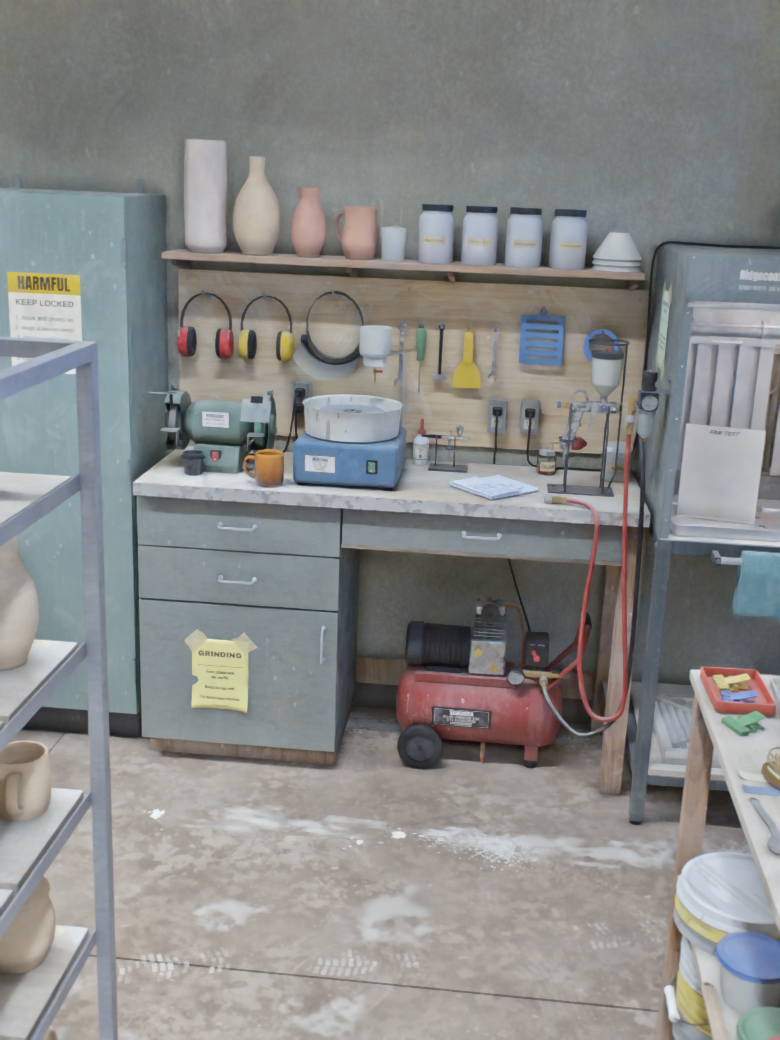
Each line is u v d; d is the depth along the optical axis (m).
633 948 2.837
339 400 3.605
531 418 3.674
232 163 3.617
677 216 3.529
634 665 3.927
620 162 3.504
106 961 1.950
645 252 3.566
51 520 3.564
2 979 1.821
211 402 3.529
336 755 3.707
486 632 3.609
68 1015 2.544
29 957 1.819
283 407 3.792
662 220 3.536
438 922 2.906
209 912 2.911
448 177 3.564
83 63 3.581
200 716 3.592
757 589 3.078
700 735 2.166
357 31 3.479
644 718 3.288
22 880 1.649
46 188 3.694
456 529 3.351
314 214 3.482
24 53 3.591
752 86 3.412
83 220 3.309
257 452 3.391
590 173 3.521
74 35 3.562
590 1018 2.594
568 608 3.896
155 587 3.491
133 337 3.435
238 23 3.506
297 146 3.584
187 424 3.519
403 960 2.761
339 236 3.566
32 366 1.469
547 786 3.578
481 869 3.136
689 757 2.192
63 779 3.513
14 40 3.583
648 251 3.564
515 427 3.734
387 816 3.376
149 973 2.684
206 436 3.520
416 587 3.929
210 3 3.499
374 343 3.429
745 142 3.455
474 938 2.851
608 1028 2.566
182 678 3.563
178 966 2.711
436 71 3.487
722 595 3.831
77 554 3.585
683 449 3.449
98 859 1.899
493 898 3.011
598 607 3.884
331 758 3.653
